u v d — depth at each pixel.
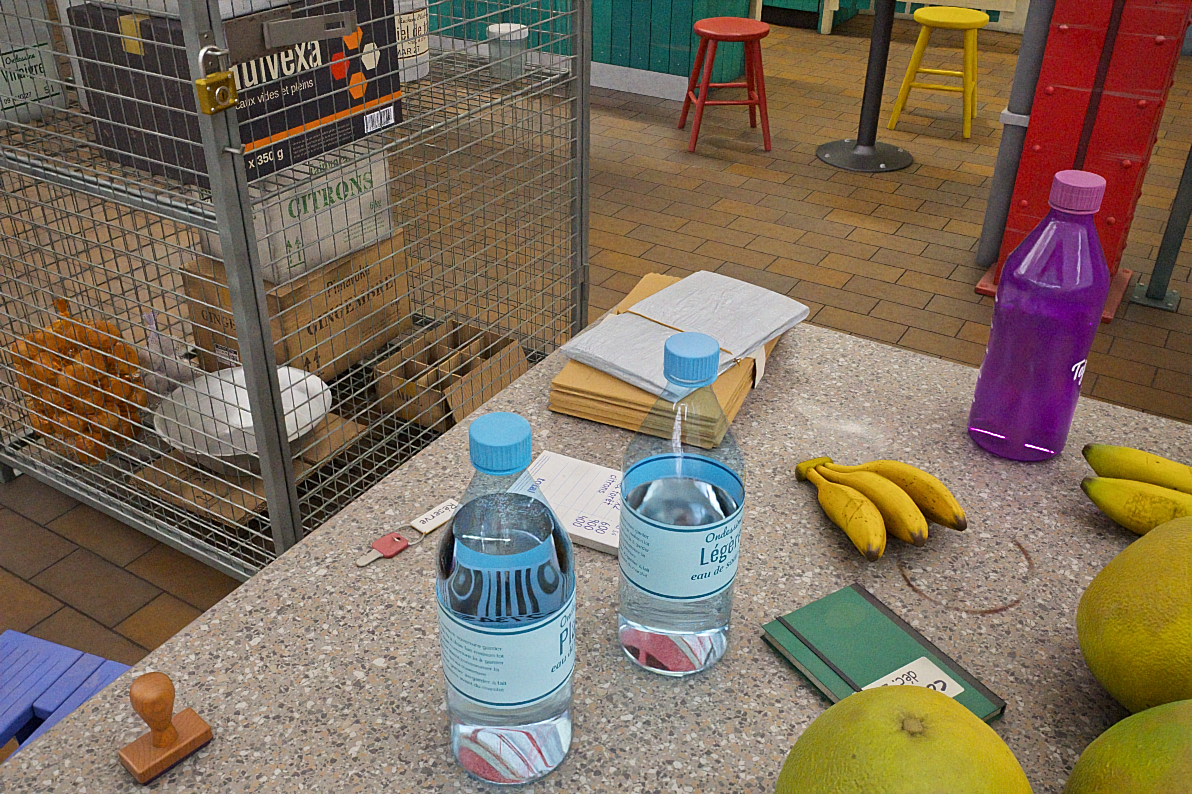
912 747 0.521
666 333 1.068
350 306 2.554
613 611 0.799
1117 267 3.234
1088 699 0.729
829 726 0.557
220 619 0.789
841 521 0.860
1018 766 0.547
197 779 0.668
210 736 0.687
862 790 0.518
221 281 2.414
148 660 0.753
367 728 0.703
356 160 1.803
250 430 2.346
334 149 1.709
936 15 4.391
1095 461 0.923
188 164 1.670
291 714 0.713
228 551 1.987
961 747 0.521
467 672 0.618
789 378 1.092
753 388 1.074
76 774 0.671
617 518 0.878
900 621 0.776
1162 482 0.882
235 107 1.626
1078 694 0.733
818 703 0.724
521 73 2.090
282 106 1.701
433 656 0.759
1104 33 2.775
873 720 0.537
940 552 0.860
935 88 4.445
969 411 1.040
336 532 0.876
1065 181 0.865
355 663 0.752
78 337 2.287
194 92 1.475
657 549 0.686
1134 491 0.863
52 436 2.355
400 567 0.840
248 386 1.713
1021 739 0.699
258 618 0.790
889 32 3.990
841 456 0.974
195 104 1.598
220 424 2.331
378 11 1.820
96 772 0.672
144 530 2.119
